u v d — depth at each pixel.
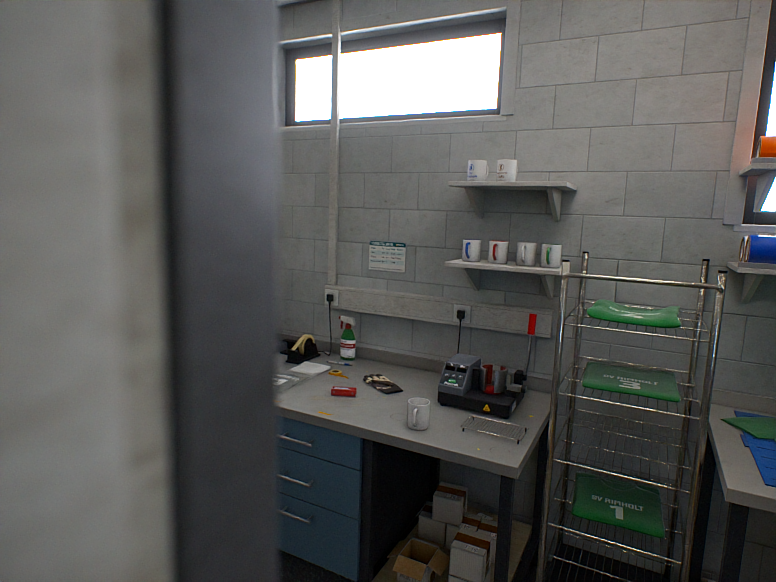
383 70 2.625
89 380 0.137
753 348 1.917
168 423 0.202
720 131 1.889
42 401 0.127
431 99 2.523
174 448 0.202
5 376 0.119
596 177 2.101
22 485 0.125
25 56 0.116
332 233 2.703
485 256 2.357
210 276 0.204
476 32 2.355
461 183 2.089
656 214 2.016
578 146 2.120
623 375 1.867
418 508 2.448
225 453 0.221
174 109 0.183
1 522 0.121
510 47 2.190
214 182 0.201
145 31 0.173
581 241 2.156
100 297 0.138
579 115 2.105
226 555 0.228
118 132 0.168
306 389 2.210
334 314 2.785
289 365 2.544
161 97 0.183
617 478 2.196
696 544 2.015
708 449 1.958
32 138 0.119
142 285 0.181
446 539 2.155
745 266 1.674
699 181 1.937
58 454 0.132
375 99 2.664
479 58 2.392
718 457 1.534
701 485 1.984
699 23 1.882
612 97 2.041
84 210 0.132
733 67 1.850
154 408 0.191
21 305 0.120
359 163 2.608
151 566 0.197
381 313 2.586
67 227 0.128
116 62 0.165
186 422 0.201
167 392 0.200
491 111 2.364
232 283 0.215
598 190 2.103
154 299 0.186
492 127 2.275
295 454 2.013
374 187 2.584
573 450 2.270
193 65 0.187
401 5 2.409
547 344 2.270
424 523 2.199
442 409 2.037
